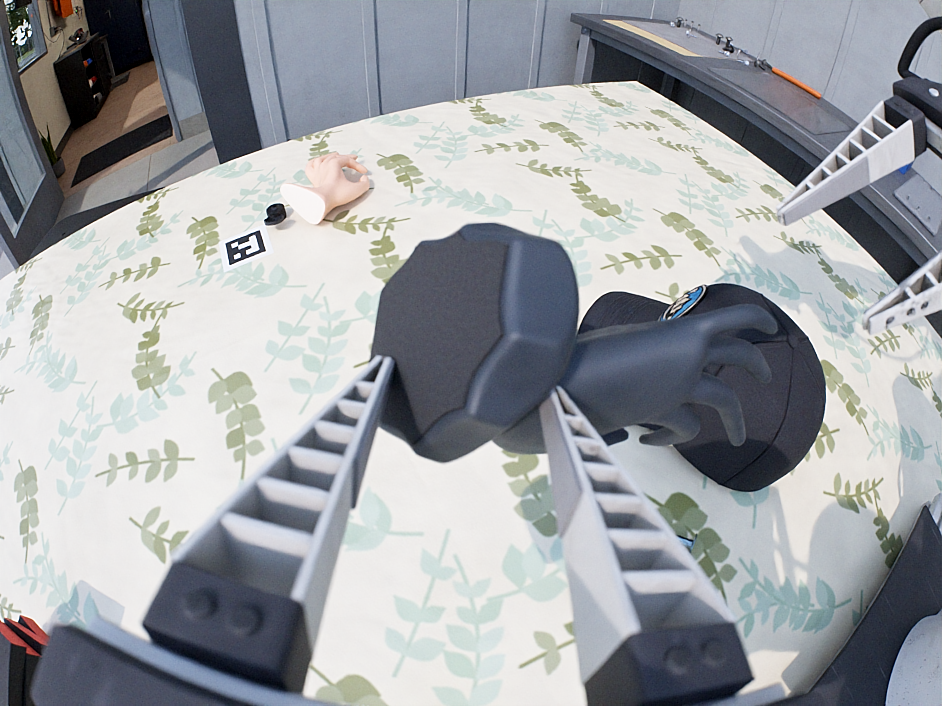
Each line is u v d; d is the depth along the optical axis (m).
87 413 0.392
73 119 2.946
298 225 0.583
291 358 0.452
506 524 0.359
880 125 0.117
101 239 0.579
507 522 0.360
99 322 0.472
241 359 0.448
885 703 0.171
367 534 0.349
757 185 0.725
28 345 0.443
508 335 0.099
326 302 0.499
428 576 0.330
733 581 0.320
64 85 2.620
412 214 0.599
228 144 1.114
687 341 0.143
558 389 0.134
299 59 1.045
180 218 0.601
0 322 0.466
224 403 0.415
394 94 1.284
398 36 1.136
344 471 0.081
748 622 0.295
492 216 0.601
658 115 0.872
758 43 1.238
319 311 0.491
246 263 0.537
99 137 2.768
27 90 1.905
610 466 0.099
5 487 0.315
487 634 0.303
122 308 0.488
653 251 0.574
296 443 0.086
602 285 0.529
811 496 0.364
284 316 0.485
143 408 0.404
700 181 0.704
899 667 0.185
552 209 0.617
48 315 0.478
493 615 0.312
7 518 0.294
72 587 0.273
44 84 2.233
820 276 0.575
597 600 0.069
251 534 0.063
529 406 0.109
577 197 0.639
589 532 0.081
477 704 0.267
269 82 1.044
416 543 0.347
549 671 0.284
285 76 1.062
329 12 0.979
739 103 0.925
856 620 0.272
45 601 0.254
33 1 1.642
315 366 0.447
